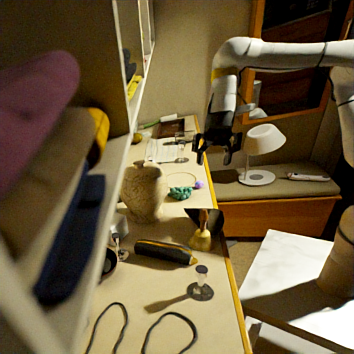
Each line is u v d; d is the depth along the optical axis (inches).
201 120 69.63
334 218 67.88
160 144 61.20
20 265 8.92
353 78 25.35
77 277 10.01
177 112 70.46
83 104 20.58
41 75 9.45
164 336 26.91
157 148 60.49
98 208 13.23
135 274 34.39
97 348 28.32
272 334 44.36
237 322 25.59
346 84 26.28
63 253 11.25
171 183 47.80
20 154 7.17
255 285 34.63
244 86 59.52
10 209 7.56
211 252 33.04
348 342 26.76
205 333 25.79
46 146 9.79
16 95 7.75
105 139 17.57
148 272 33.93
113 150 19.21
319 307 30.10
